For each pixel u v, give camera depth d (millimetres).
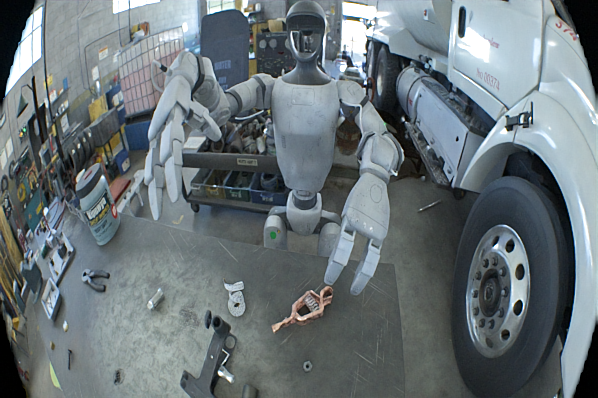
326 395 354
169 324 426
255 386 363
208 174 2058
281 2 6595
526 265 517
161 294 456
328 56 7542
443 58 2222
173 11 5211
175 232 627
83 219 611
